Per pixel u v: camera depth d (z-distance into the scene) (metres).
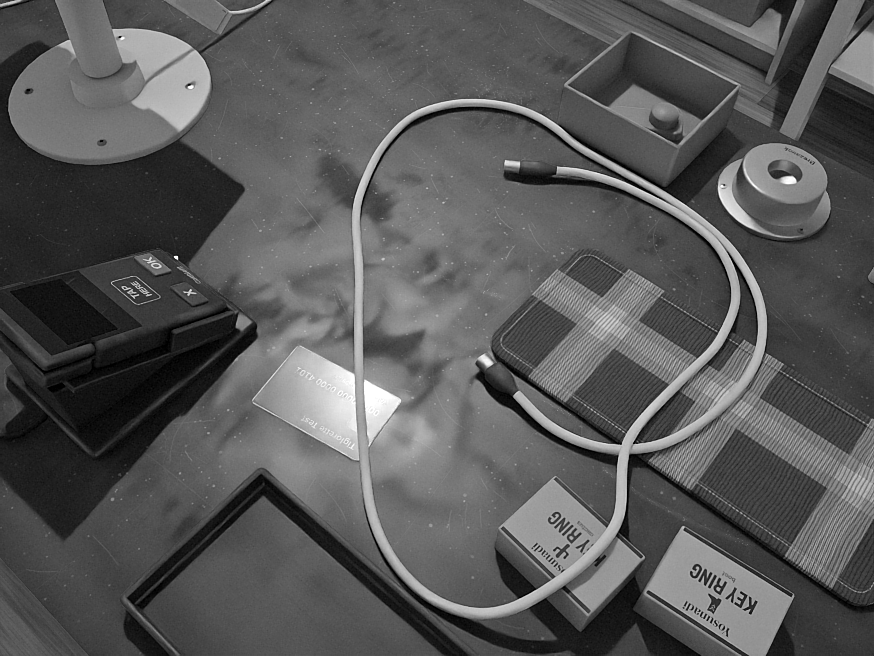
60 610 0.500
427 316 0.626
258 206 0.683
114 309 0.541
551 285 0.638
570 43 0.809
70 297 0.536
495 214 0.684
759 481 0.551
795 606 0.511
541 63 0.791
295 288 0.638
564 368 0.597
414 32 0.813
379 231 0.671
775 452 0.563
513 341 0.609
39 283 0.537
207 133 0.729
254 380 0.592
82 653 1.370
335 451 0.563
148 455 0.558
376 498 0.545
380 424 0.574
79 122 0.719
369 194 0.693
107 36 0.697
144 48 0.777
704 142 0.718
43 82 0.748
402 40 0.806
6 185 0.690
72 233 0.663
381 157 0.717
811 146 2.075
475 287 0.642
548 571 0.489
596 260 0.652
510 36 0.813
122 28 0.807
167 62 0.766
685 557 0.496
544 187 0.702
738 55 2.253
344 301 0.632
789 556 0.523
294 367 0.598
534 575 0.502
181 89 0.747
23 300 0.518
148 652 0.488
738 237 0.676
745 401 0.585
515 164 0.700
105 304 0.542
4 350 0.504
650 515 0.542
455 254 0.660
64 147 0.705
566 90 0.708
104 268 0.572
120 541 0.525
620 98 0.762
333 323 0.621
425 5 0.837
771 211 0.669
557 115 0.752
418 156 0.719
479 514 0.540
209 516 0.516
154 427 0.570
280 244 0.661
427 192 0.696
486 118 0.747
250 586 0.507
